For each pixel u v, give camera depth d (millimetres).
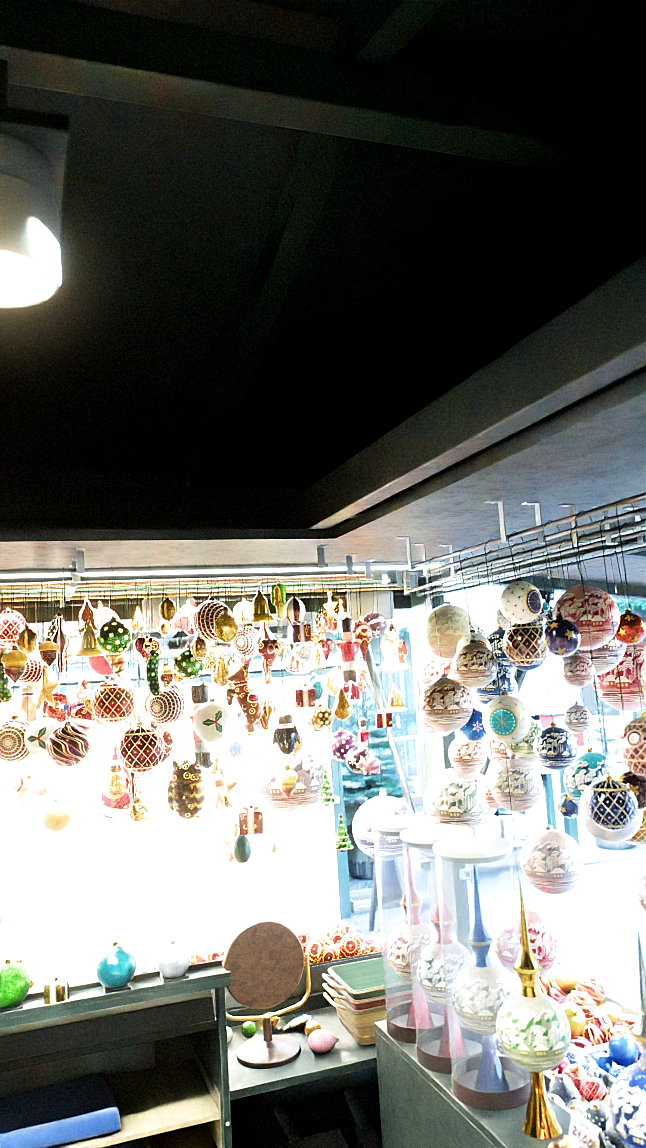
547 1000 1051
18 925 2318
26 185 749
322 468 2335
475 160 1378
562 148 1188
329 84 1066
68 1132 1256
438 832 1276
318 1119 1790
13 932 2311
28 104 1170
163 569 1496
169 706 1556
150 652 1471
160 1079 1445
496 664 1316
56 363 1725
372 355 1858
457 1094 1128
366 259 1564
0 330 1605
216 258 1506
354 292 1648
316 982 1640
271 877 2561
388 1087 1339
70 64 967
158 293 1570
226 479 2249
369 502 1287
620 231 1487
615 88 1284
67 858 2381
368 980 1583
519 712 1220
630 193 1422
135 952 2407
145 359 1755
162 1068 1486
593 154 1207
